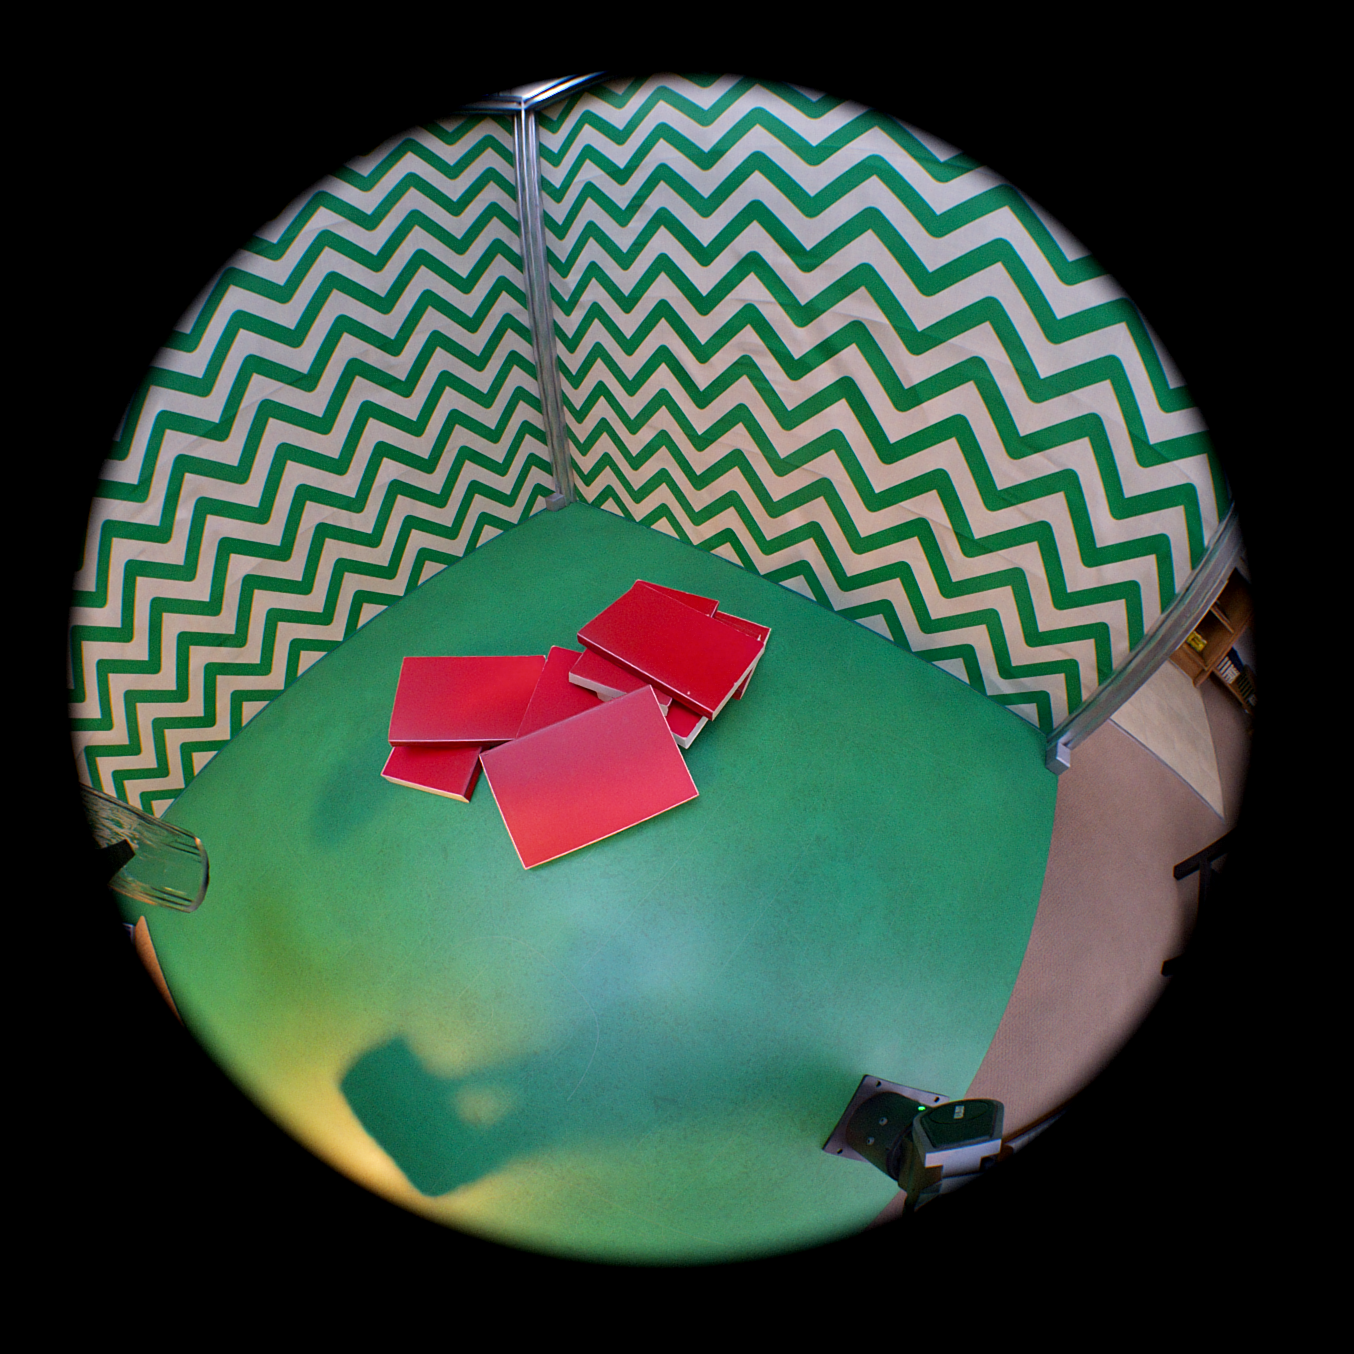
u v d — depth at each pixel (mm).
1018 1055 536
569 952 302
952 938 287
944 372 282
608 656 434
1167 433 146
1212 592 158
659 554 660
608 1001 276
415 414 465
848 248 248
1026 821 351
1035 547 320
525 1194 147
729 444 503
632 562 646
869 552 473
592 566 642
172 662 304
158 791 308
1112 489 224
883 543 452
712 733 446
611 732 378
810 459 446
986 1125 87
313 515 418
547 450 695
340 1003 241
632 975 291
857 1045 238
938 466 349
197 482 258
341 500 443
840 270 270
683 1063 241
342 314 297
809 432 423
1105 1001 529
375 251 269
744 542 599
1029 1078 472
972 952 273
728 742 438
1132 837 857
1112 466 212
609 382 546
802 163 195
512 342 512
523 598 595
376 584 555
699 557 654
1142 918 652
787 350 368
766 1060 239
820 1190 146
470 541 668
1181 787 916
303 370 303
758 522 559
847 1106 201
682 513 640
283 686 478
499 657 473
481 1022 255
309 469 382
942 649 479
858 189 192
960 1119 107
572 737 372
